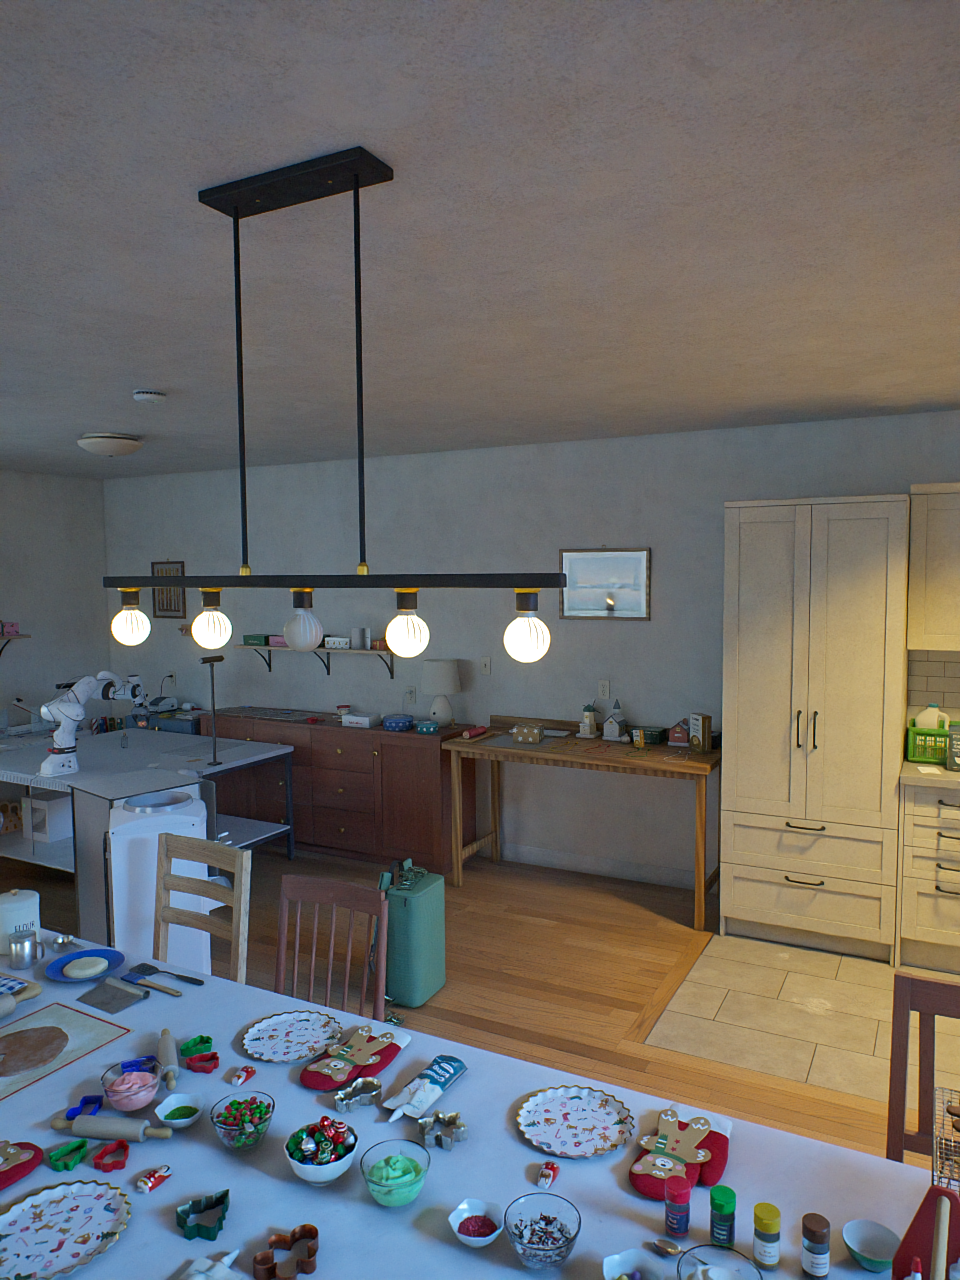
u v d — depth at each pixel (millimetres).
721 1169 1570
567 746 4953
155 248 2099
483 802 5722
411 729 5531
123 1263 1382
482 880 5302
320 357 3178
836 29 1266
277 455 5802
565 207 1884
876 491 4524
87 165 1669
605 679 5276
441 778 5332
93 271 2254
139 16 1223
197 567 6738
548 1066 3299
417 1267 1371
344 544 6088
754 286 2420
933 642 4147
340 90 1418
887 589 3978
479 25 1252
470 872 5445
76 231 1990
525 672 5518
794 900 4270
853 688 4081
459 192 1805
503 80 1393
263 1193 1539
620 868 5308
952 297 2528
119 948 3148
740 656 4309
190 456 5811
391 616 5951
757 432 4774
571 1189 1543
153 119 1502
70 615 6922
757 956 4224
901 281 2384
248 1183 1564
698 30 1267
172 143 1587
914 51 1321
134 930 3163
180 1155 1641
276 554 6372
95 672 7139
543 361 3268
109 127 1527
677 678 5073
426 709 5874
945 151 1640
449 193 1810
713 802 5027
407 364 3298
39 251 2110
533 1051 3403
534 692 5499
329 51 1311
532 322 2755
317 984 3975
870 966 4104
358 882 5285
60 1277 1355
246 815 6078
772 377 3569
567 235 2042
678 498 4998
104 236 2021
